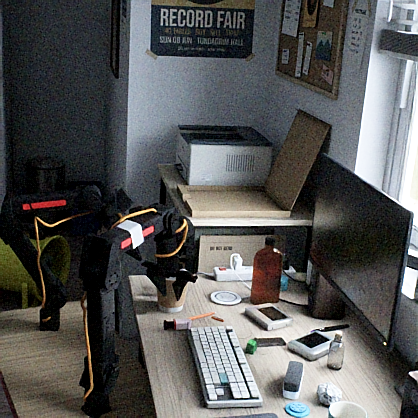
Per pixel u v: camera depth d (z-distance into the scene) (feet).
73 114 15.920
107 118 15.467
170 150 10.371
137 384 6.036
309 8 8.540
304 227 8.845
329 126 7.883
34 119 15.785
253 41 10.108
